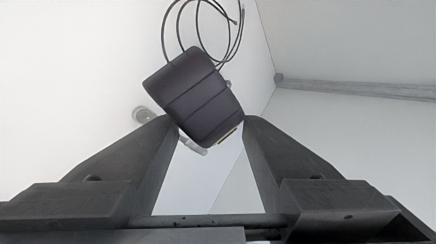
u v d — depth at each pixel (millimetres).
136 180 60
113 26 241
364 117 511
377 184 409
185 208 482
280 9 471
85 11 215
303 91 686
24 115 197
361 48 450
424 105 451
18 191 209
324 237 53
